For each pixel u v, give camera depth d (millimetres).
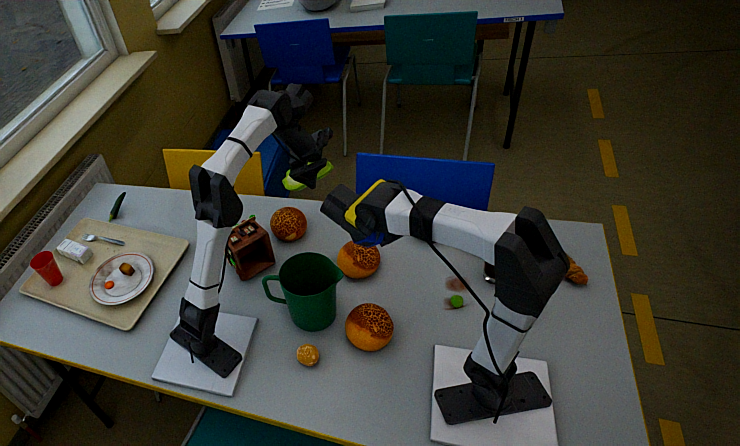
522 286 639
